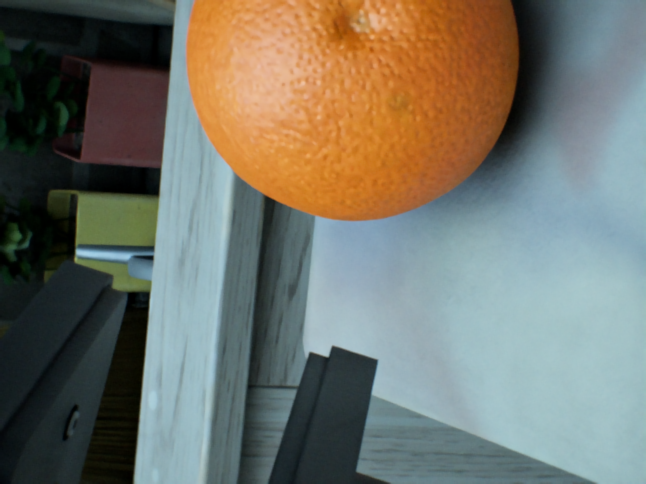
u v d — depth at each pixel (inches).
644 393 11.76
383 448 26.50
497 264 13.37
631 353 11.89
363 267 15.23
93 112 84.18
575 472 12.61
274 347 25.55
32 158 88.95
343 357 5.78
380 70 11.60
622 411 11.96
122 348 86.07
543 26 12.96
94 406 6.03
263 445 25.70
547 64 12.89
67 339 5.32
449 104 11.87
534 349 12.90
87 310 5.56
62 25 88.90
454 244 13.93
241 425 25.07
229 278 24.56
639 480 11.83
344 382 5.58
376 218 12.81
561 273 12.64
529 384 12.94
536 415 12.85
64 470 5.75
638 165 11.90
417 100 11.74
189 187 25.53
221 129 12.32
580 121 12.50
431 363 14.17
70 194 88.98
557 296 12.67
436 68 11.73
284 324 25.56
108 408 86.58
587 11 12.48
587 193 12.40
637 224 11.89
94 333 5.47
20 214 86.75
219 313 24.56
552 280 12.73
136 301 93.75
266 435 25.69
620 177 12.07
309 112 11.74
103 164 91.50
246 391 25.05
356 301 15.32
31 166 88.98
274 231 25.29
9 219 85.56
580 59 12.53
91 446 85.69
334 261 15.70
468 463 27.12
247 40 11.82
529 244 13.00
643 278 11.81
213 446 24.82
